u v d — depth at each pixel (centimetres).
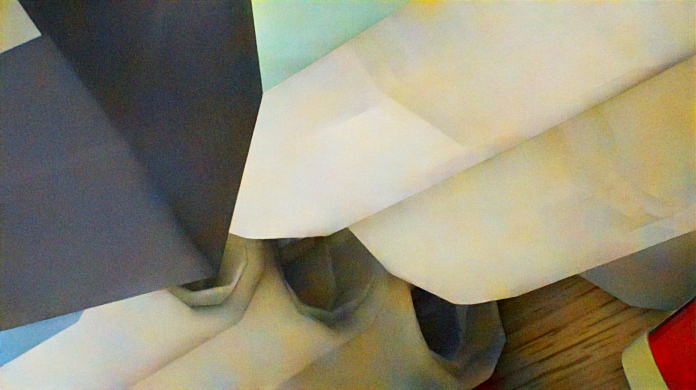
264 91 37.2
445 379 57.4
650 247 50.9
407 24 37.6
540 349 59.6
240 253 51.6
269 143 40.2
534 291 60.1
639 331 57.5
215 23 5.0
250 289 51.8
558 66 38.0
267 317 53.4
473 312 59.6
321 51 36.1
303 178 41.2
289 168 40.8
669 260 51.6
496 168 44.5
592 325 58.6
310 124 39.5
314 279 56.2
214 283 51.8
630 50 37.4
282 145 40.1
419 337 56.8
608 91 39.9
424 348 56.8
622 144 42.7
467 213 45.3
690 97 41.8
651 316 57.4
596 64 37.8
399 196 43.5
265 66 35.6
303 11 33.4
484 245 45.8
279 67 36.0
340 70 38.7
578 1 36.5
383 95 38.6
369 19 35.3
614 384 57.7
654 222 45.8
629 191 44.1
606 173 43.3
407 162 40.7
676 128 42.1
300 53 35.6
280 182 41.2
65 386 51.8
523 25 37.1
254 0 33.3
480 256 46.2
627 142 42.7
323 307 55.7
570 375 58.7
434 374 57.2
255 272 52.0
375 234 46.6
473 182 44.9
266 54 34.8
